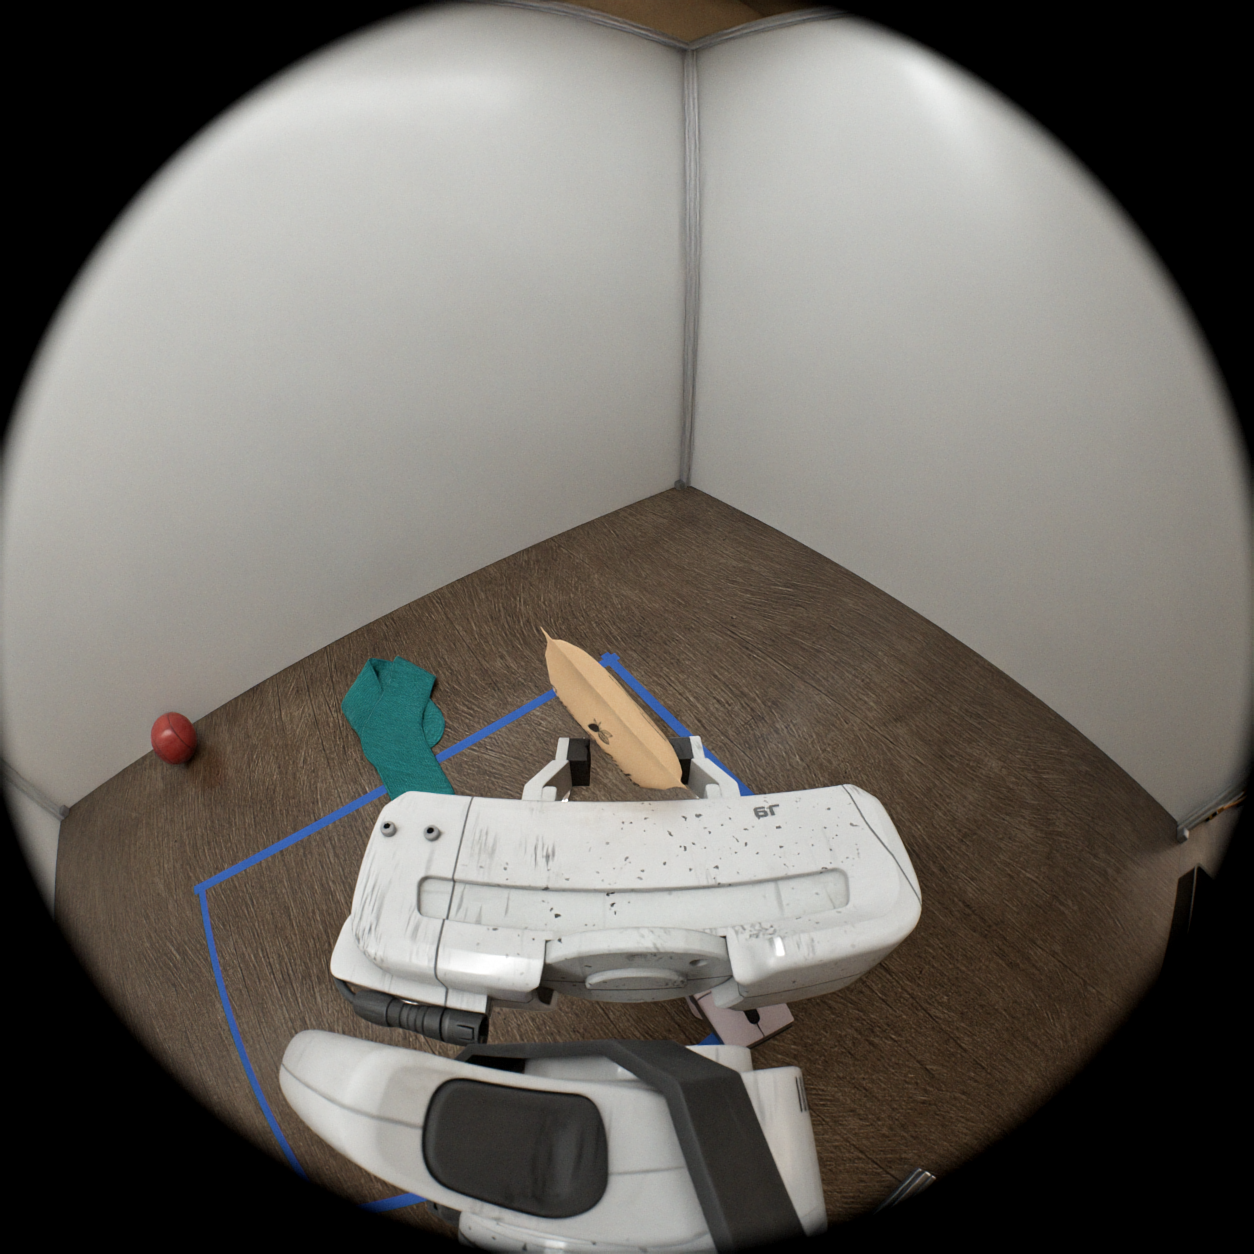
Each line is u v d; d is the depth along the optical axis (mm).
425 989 91
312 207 273
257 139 161
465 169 350
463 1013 86
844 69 215
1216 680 200
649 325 689
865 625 632
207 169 146
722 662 589
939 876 340
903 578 647
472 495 678
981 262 300
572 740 195
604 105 360
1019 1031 179
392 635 646
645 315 671
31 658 223
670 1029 269
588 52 274
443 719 525
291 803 421
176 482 346
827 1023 254
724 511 897
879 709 514
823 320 535
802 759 471
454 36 180
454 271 445
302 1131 132
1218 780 188
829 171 364
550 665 168
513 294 517
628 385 744
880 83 204
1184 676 252
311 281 337
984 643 555
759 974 86
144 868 296
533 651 615
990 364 372
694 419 873
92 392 199
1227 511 151
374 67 170
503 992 90
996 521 468
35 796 229
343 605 620
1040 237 215
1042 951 236
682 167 501
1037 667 480
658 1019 277
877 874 111
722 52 290
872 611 655
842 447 634
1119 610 336
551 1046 63
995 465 434
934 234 324
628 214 523
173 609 410
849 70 213
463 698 553
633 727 155
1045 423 346
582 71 299
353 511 555
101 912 214
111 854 287
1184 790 249
